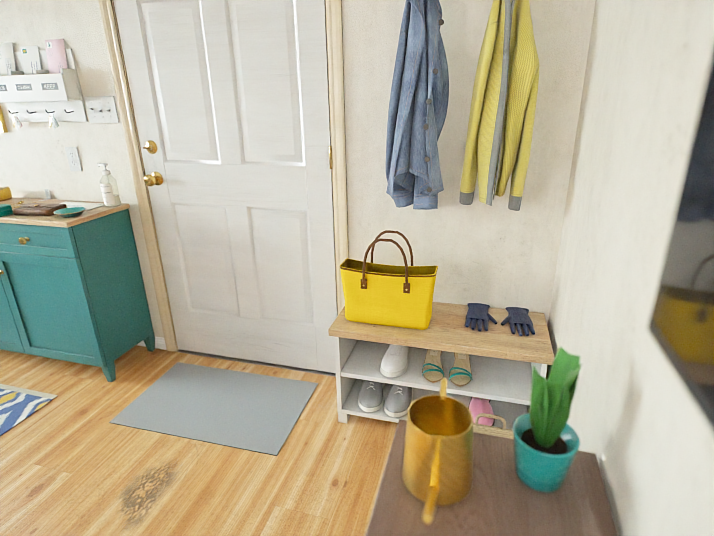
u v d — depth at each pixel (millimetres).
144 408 1941
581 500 829
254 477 1584
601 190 1114
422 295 1587
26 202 2183
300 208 1895
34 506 1489
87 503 1495
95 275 1982
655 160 768
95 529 1404
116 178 2106
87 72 1952
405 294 1599
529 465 834
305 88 1713
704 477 528
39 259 1942
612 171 1029
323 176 1817
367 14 1564
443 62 1523
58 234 1860
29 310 2088
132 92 1926
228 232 2045
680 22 711
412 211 1764
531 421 857
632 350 803
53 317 2058
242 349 2256
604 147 1119
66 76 1916
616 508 817
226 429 1808
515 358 1490
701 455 539
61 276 1951
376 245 1856
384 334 1613
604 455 913
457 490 819
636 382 771
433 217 1749
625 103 972
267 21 1669
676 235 491
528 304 1764
